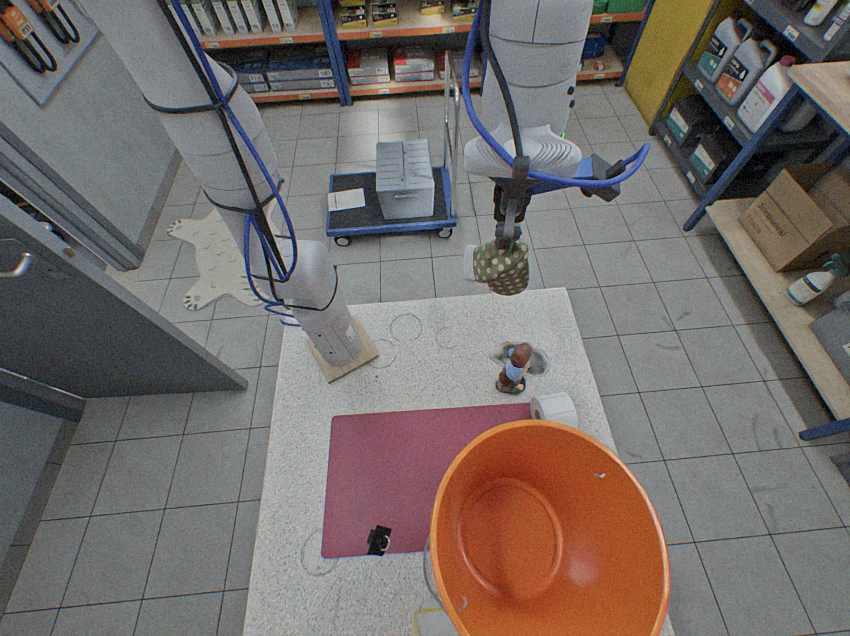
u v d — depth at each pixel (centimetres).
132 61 31.0
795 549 142.7
